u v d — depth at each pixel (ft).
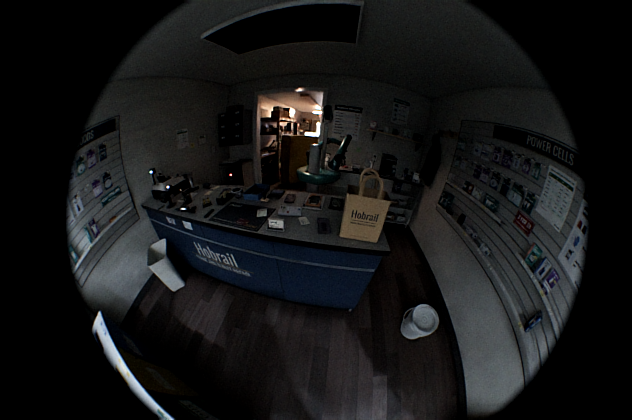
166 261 2.824
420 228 6.857
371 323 3.785
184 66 1.626
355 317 3.969
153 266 2.370
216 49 1.661
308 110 18.814
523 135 0.994
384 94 5.552
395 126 6.409
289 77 5.386
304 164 11.371
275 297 3.991
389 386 1.977
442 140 5.009
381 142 6.991
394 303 4.390
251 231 2.445
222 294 3.893
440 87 3.519
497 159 2.155
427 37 1.128
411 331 3.046
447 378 1.631
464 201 3.837
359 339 3.338
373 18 1.090
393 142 6.893
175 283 3.205
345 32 1.765
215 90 4.582
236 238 2.750
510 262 1.673
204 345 2.233
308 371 2.445
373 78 5.037
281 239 2.430
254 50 2.358
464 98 2.905
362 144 7.180
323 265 2.857
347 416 1.290
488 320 1.757
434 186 5.873
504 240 2.013
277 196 3.681
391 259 6.261
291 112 12.085
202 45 1.122
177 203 2.935
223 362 2.053
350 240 2.534
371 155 7.441
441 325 3.389
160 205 2.727
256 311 3.728
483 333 1.692
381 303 4.410
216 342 2.481
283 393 1.781
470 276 3.089
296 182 11.883
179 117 3.320
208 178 6.525
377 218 2.284
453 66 1.748
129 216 2.006
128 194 1.875
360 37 2.017
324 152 5.680
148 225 3.010
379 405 1.496
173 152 3.740
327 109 4.633
